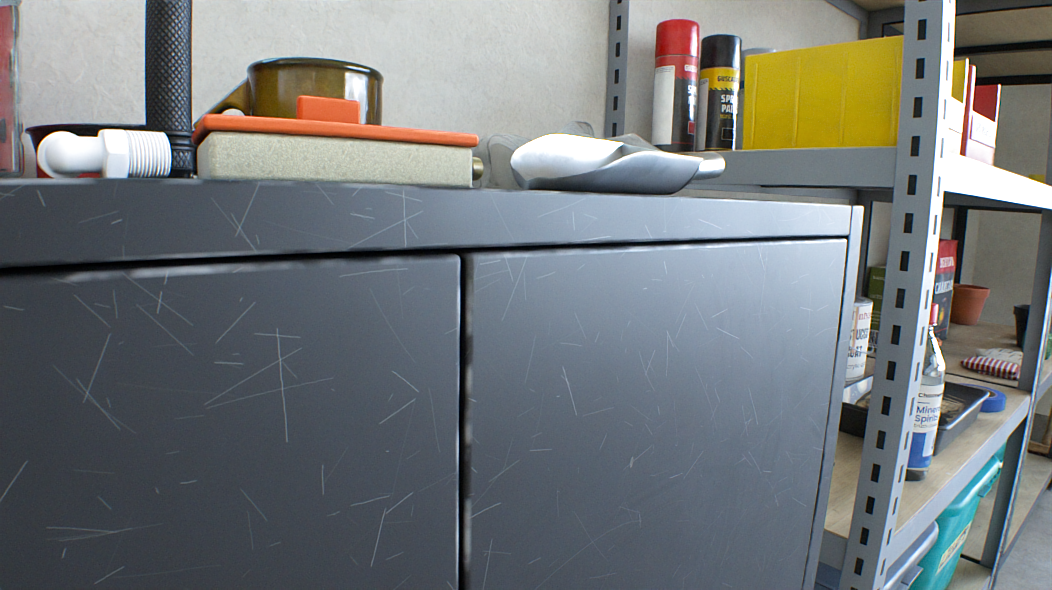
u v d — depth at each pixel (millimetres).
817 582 772
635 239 299
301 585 212
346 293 208
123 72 509
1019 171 2144
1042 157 2074
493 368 254
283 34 594
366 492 224
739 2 1065
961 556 1326
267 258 200
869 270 1593
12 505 151
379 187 211
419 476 238
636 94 928
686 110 865
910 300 579
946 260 1581
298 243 195
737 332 370
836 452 887
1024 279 2162
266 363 194
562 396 282
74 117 490
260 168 236
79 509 163
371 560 229
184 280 175
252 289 188
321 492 212
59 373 156
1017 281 2183
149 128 316
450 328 237
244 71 577
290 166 242
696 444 359
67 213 153
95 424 164
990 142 776
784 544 462
